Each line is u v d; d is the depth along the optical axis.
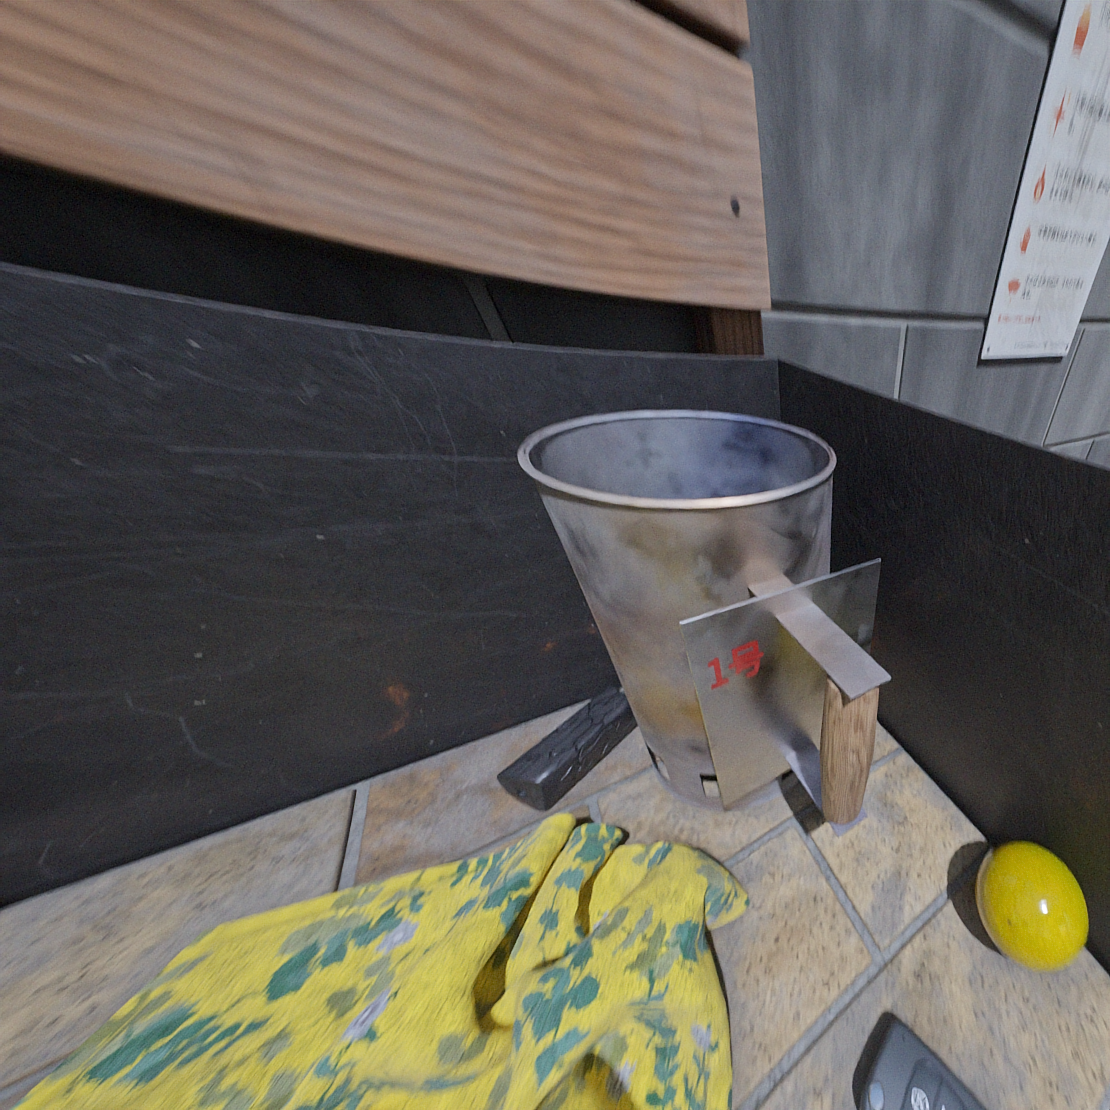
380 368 0.261
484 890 0.290
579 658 0.412
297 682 0.315
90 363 0.230
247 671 0.301
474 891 0.296
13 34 0.204
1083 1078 0.260
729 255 0.324
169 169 0.221
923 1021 0.268
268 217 0.232
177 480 0.252
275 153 0.227
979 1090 0.252
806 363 0.473
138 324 0.229
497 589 0.343
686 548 0.203
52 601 0.258
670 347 0.393
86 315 0.225
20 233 0.258
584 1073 0.239
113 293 0.224
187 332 0.234
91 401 0.234
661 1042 0.241
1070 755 0.264
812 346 0.468
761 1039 0.257
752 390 0.376
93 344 0.228
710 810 0.354
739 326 0.365
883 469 0.312
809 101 0.375
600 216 0.280
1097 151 0.561
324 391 0.256
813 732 0.288
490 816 0.342
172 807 0.323
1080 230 0.606
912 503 0.300
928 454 0.273
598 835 0.298
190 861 0.323
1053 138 0.516
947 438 0.257
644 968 0.220
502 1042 0.238
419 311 0.312
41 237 0.260
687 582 0.215
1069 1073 0.261
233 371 0.243
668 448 0.313
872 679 0.180
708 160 0.297
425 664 0.345
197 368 0.239
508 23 0.242
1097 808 0.262
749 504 0.202
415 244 0.251
